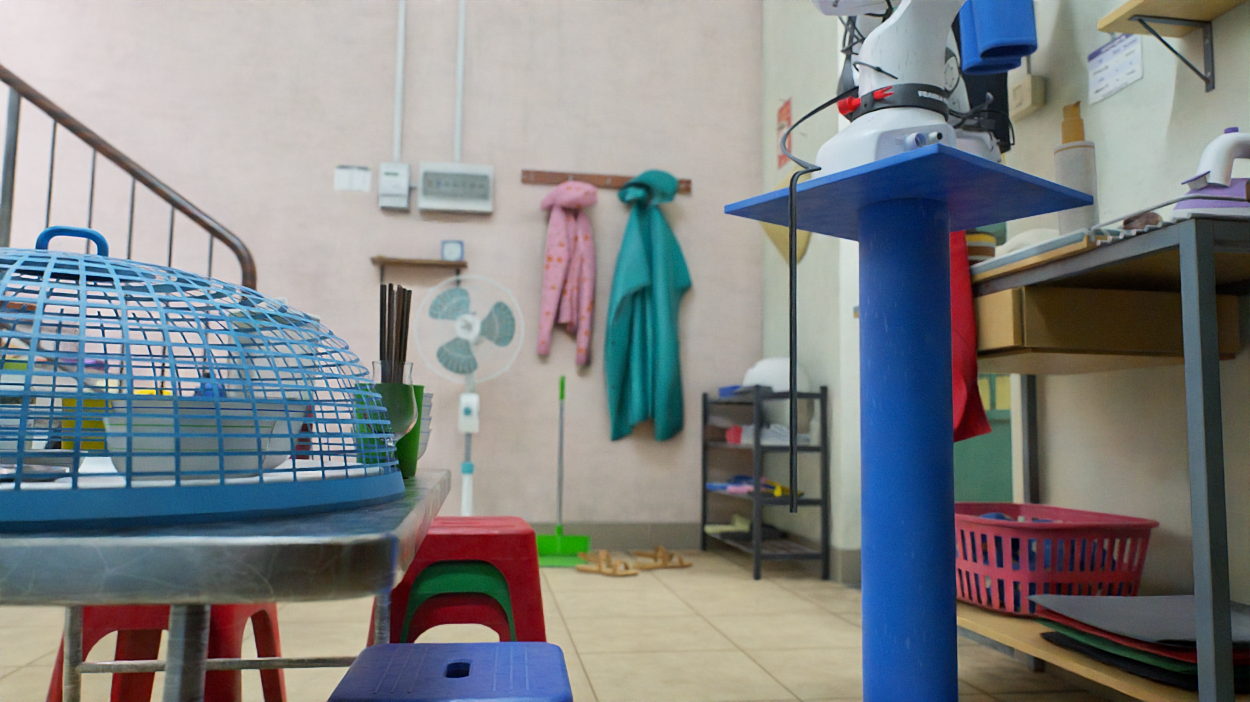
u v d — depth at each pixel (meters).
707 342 4.038
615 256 4.007
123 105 3.738
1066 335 1.395
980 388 6.736
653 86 4.105
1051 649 1.322
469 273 3.899
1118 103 1.801
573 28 4.070
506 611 1.421
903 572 1.080
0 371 0.508
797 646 2.168
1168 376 1.649
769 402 3.947
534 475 3.866
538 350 3.865
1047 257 1.309
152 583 0.462
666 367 3.791
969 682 1.873
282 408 0.791
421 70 3.945
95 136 2.909
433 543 1.413
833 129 3.300
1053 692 1.808
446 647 1.075
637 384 3.827
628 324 3.838
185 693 0.510
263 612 1.601
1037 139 2.065
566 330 3.858
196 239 3.736
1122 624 1.200
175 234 3.724
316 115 3.857
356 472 0.709
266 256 3.773
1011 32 1.756
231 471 0.568
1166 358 1.456
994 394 2.559
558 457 3.673
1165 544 1.644
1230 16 1.533
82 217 3.674
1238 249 1.242
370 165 3.873
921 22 1.139
